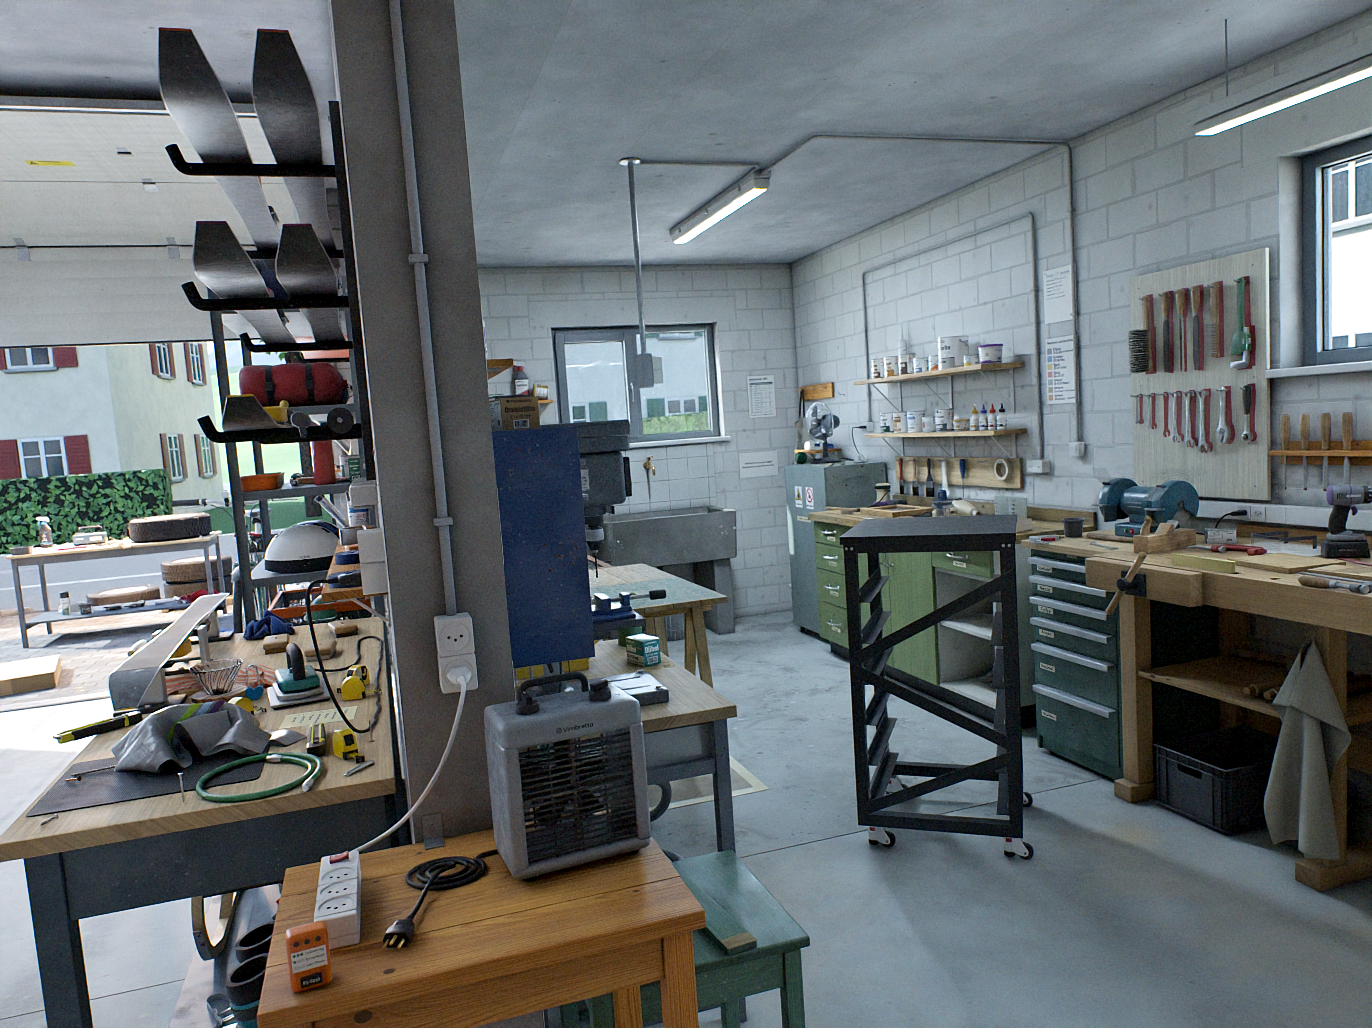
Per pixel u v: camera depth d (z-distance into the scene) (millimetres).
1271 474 3373
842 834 3244
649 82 3097
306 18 3570
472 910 1274
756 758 4031
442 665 1456
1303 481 3259
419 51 1425
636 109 3350
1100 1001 2252
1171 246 3690
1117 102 3654
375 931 1237
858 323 6051
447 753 1370
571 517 1613
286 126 1670
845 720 4450
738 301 6795
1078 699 3589
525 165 3947
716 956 1728
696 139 3752
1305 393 3222
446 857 1427
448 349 1469
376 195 1421
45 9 3359
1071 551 3520
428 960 1158
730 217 5223
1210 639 3512
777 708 4707
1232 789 3027
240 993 1704
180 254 5626
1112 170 3936
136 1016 2464
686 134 3678
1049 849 3031
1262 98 2780
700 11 2592
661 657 2681
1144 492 3621
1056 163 4239
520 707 1346
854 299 6070
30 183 4954
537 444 1587
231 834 1597
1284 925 2514
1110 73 3320
